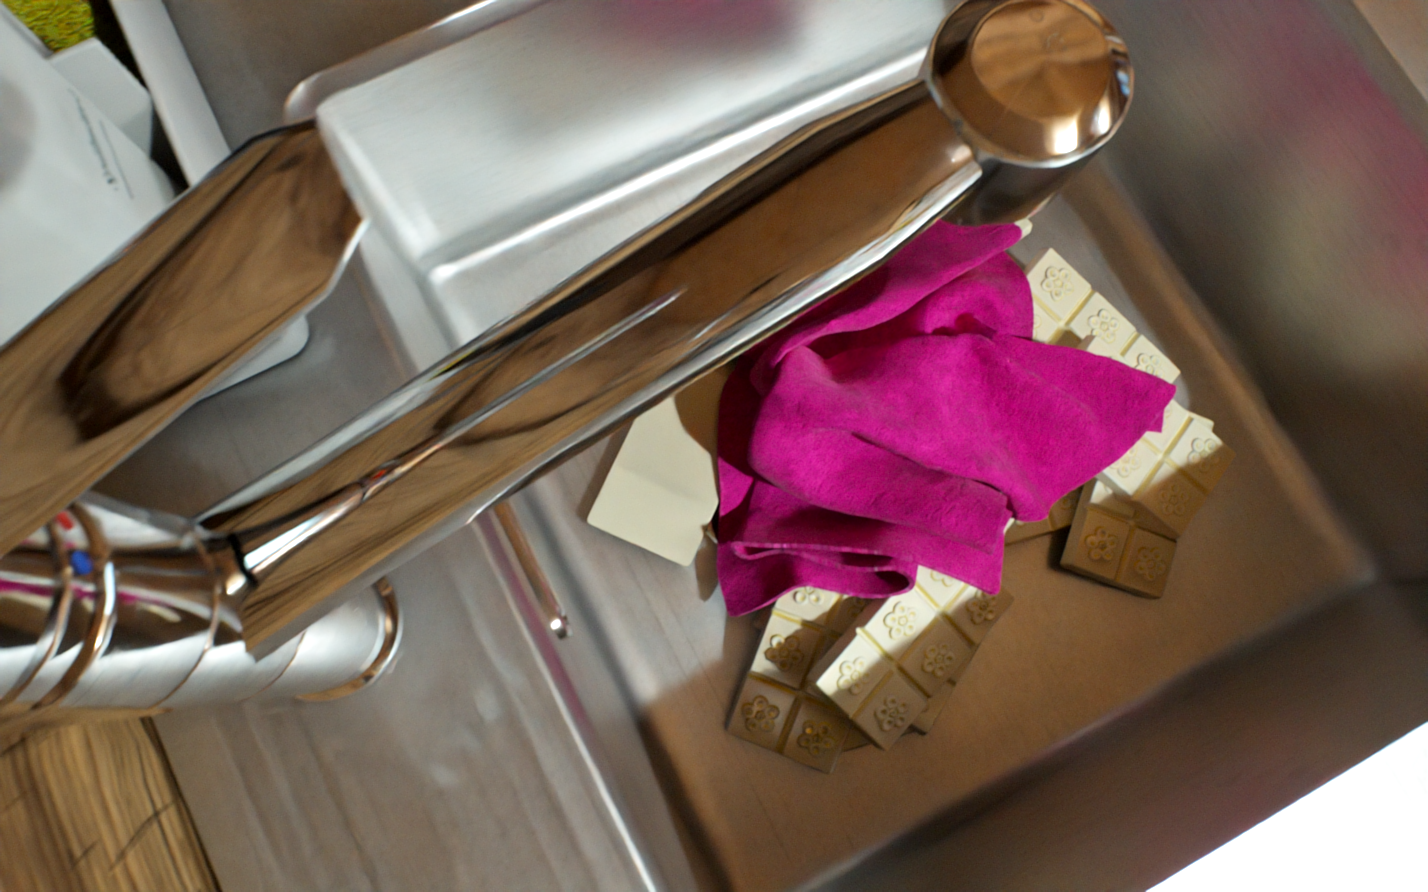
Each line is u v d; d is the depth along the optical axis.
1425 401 0.426
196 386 0.103
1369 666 0.393
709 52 0.466
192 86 0.339
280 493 0.199
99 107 0.278
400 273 0.455
